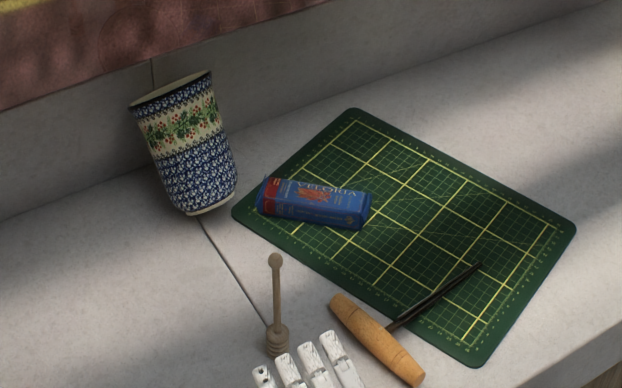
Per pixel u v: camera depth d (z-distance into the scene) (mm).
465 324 792
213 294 817
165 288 821
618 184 935
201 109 831
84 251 852
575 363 793
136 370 753
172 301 810
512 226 882
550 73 1082
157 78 887
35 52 798
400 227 879
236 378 750
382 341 753
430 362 764
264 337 782
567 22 1172
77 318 792
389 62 1054
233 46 917
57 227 875
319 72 1002
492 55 1106
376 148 966
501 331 786
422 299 813
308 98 1016
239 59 931
